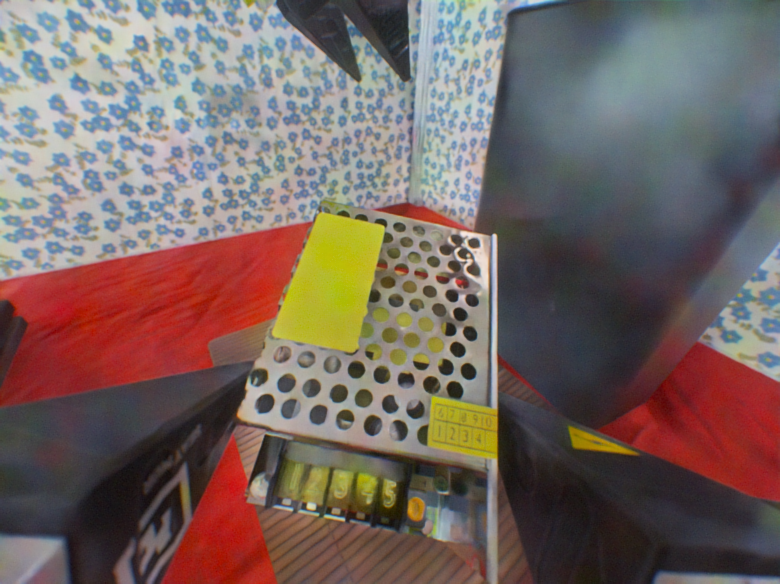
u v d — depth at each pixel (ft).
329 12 0.610
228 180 1.821
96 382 1.030
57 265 1.577
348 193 2.302
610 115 0.650
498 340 1.178
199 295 1.449
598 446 0.197
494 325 0.273
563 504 0.178
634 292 0.700
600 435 0.220
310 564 0.658
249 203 1.948
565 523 0.174
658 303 0.674
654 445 0.923
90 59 1.313
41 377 1.038
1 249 1.439
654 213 0.627
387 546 0.688
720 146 0.519
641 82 0.590
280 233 2.046
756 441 0.946
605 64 0.634
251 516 0.736
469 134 2.001
